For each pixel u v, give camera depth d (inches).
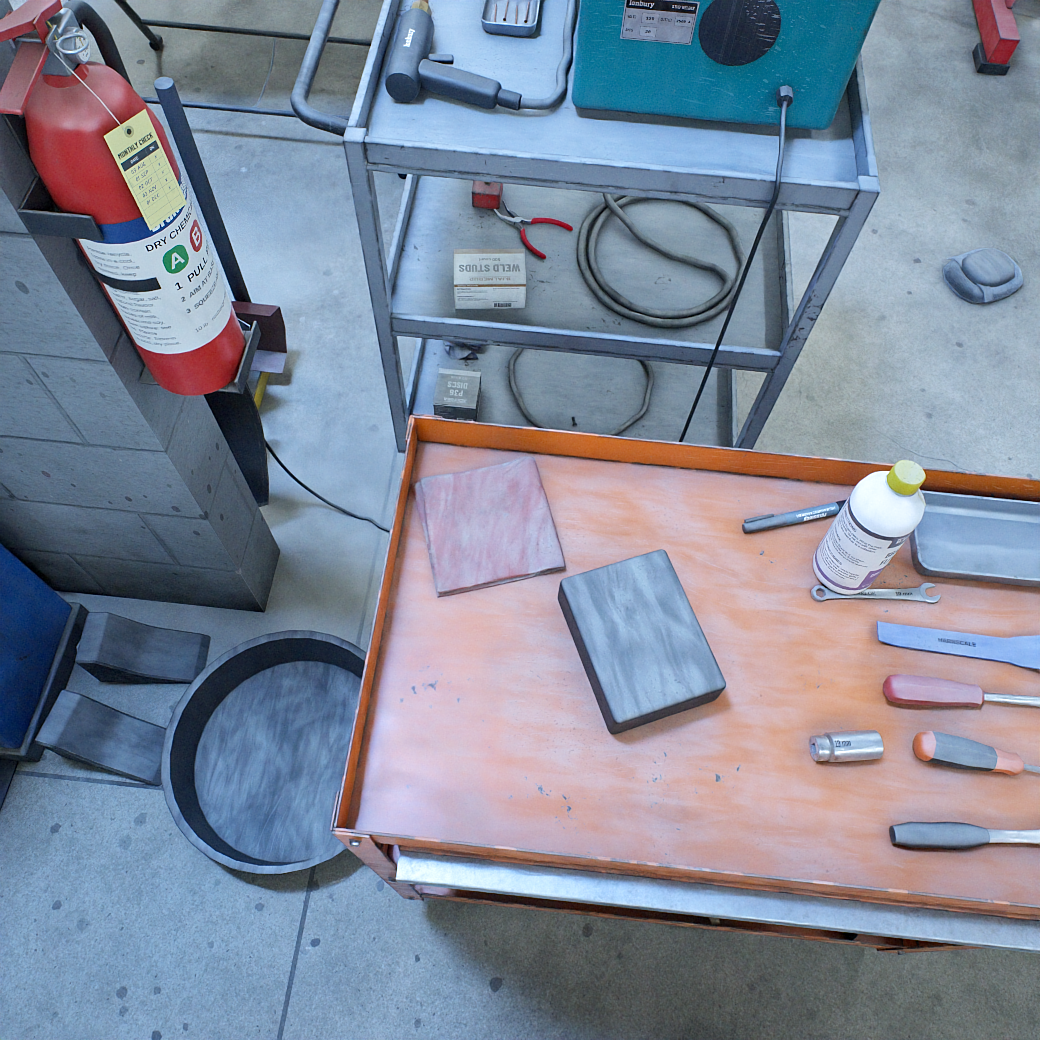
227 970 57.58
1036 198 94.92
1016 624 36.98
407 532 38.09
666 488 39.57
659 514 38.93
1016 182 96.02
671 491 39.51
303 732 64.91
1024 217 93.47
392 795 32.85
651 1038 56.55
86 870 60.16
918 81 103.76
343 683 66.77
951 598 37.45
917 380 82.62
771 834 32.63
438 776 33.23
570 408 72.99
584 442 39.02
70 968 57.34
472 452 40.14
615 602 34.70
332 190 91.97
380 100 47.90
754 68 44.11
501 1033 56.41
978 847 32.66
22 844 60.81
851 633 36.54
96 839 61.12
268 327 77.40
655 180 44.64
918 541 37.46
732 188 44.60
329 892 60.01
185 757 62.03
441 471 39.61
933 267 89.58
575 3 51.32
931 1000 58.11
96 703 61.79
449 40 50.57
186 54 101.68
